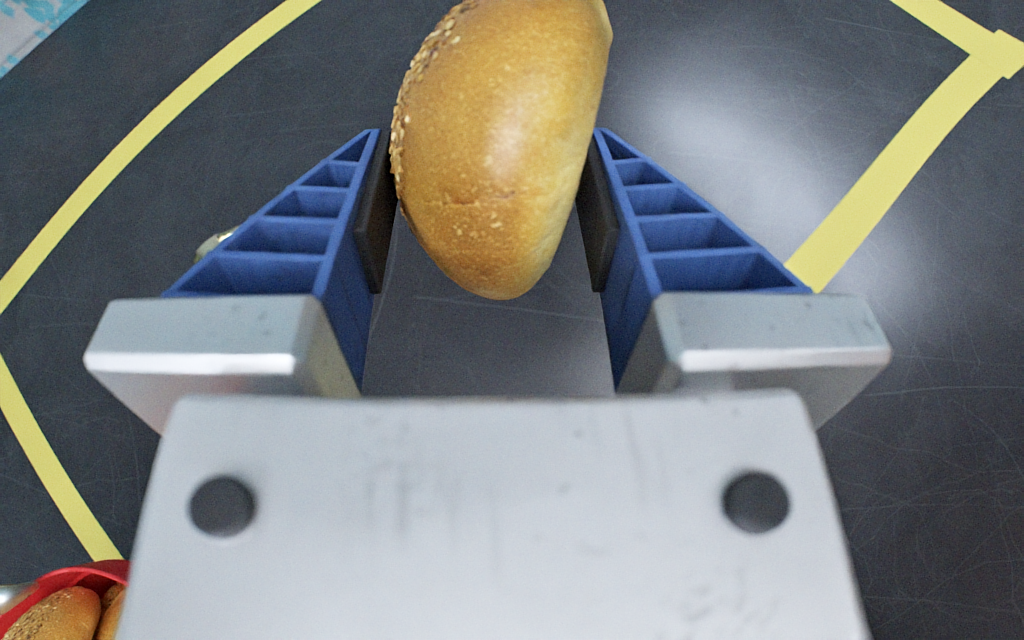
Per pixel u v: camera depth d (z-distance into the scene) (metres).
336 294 0.071
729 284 0.078
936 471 0.289
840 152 0.330
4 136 0.418
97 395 0.357
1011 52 0.327
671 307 0.059
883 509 0.290
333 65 0.379
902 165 0.323
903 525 0.286
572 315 0.331
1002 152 0.316
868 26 0.343
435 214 0.084
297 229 0.078
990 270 0.305
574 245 0.338
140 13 0.422
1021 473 0.281
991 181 0.314
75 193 0.391
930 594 0.276
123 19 0.424
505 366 0.330
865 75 0.337
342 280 0.074
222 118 0.383
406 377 0.335
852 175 0.326
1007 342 0.296
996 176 0.314
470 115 0.072
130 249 0.373
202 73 0.394
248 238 0.077
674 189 0.084
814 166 0.330
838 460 0.300
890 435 0.298
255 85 0.384
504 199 0.076
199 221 0.369
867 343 0.055
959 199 0.315
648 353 0.063
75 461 0.352
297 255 0.071
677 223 0.078
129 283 0.368
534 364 0.329
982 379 0.294
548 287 0.335
